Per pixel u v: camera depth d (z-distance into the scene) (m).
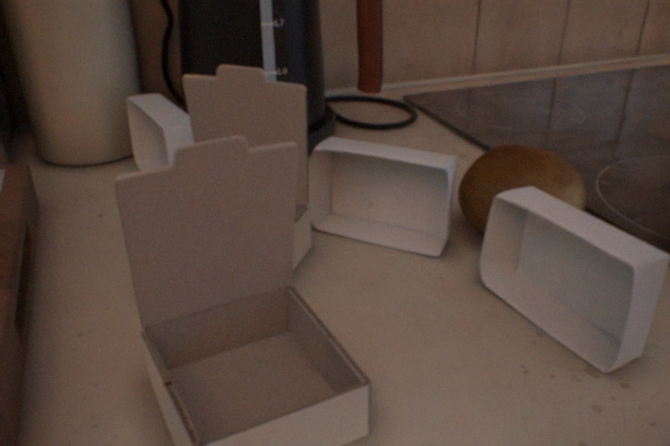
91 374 0.355
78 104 0.585
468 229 0.507
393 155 0.450
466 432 0.318
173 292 0.333
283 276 0.366
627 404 0.336
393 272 0.450
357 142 0.479
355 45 0.817
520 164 0.452
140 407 0.333
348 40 0.810
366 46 0.611
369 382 0.302
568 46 0.944
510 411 0.331
